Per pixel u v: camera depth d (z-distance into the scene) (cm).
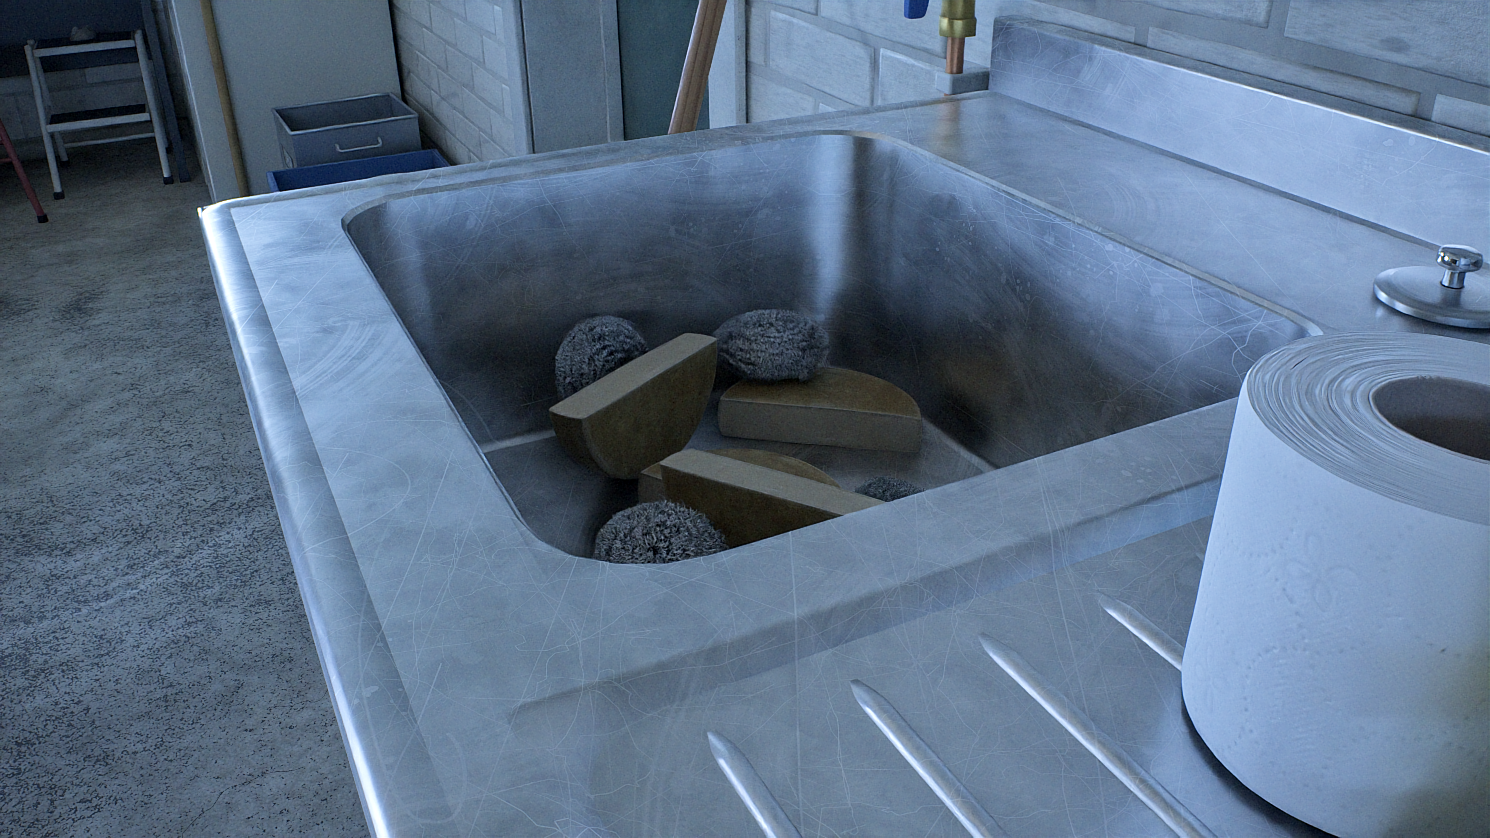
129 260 315.7
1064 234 68.0
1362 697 26.4
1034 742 31.7
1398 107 65.7
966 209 75.8
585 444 71.2
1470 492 24.6
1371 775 27.0
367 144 284.6
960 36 93.1
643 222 80.4
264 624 178.2
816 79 122.9
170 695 164.3
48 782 149.7
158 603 182.9
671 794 30.3
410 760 30.3
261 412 47.2
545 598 36.5
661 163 79.4
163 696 164.1
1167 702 33.0
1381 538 24.7
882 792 30.2
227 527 201.6
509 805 29.1
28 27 381.6
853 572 37.5
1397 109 65.8
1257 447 27.4
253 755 154.1
